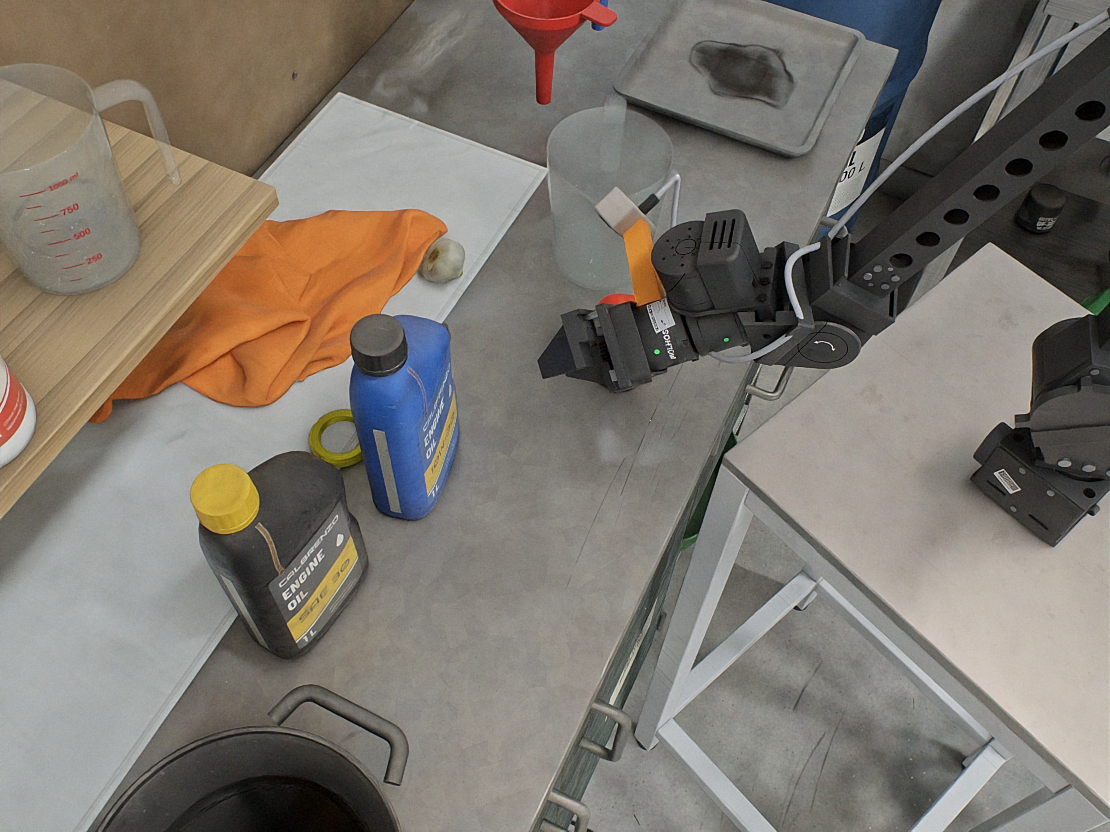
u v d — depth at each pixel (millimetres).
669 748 1584
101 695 822
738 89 1235
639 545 909
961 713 1610
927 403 983
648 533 916
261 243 1054
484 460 952
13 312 668
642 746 1690
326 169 1149
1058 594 879
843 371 1001
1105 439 805
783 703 1749
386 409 764
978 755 1580
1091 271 2034
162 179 736
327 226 1075
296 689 761
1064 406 786
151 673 833
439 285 1062
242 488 660
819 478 935
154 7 911
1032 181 656
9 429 590
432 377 795
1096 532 912
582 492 937
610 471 950
